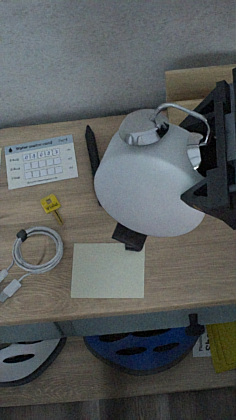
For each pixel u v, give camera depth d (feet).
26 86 3.477
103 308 3.202
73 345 5.207
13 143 3.616
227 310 3.403
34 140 3.612
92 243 3.341
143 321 3.458
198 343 5.129
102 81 3.486
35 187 3.496
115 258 3.299
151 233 2.083
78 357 5.165
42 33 3.140
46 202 3.443
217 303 3.194
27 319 3.216
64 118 3.748
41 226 3.375
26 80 3.435
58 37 3.172
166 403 5.573
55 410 5.624
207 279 3.218
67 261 3.315
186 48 3.303
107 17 3.078
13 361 4.890
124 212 2.051
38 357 4.926
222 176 1.734
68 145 3.578
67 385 5.083
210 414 5.505
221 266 3.238
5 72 3.367
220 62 3.413
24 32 3.125
